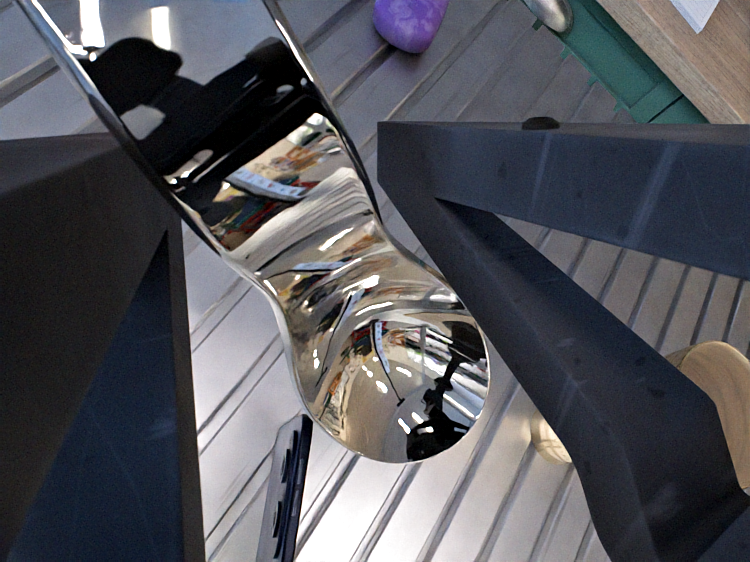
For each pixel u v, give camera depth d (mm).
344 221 58
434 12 446
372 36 444
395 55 452
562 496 436
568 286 69
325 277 75
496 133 57
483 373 127
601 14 736
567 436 63
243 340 339
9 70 309
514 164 56
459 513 386
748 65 774
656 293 550
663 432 59
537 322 63
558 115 537
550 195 52
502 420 422
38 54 319
